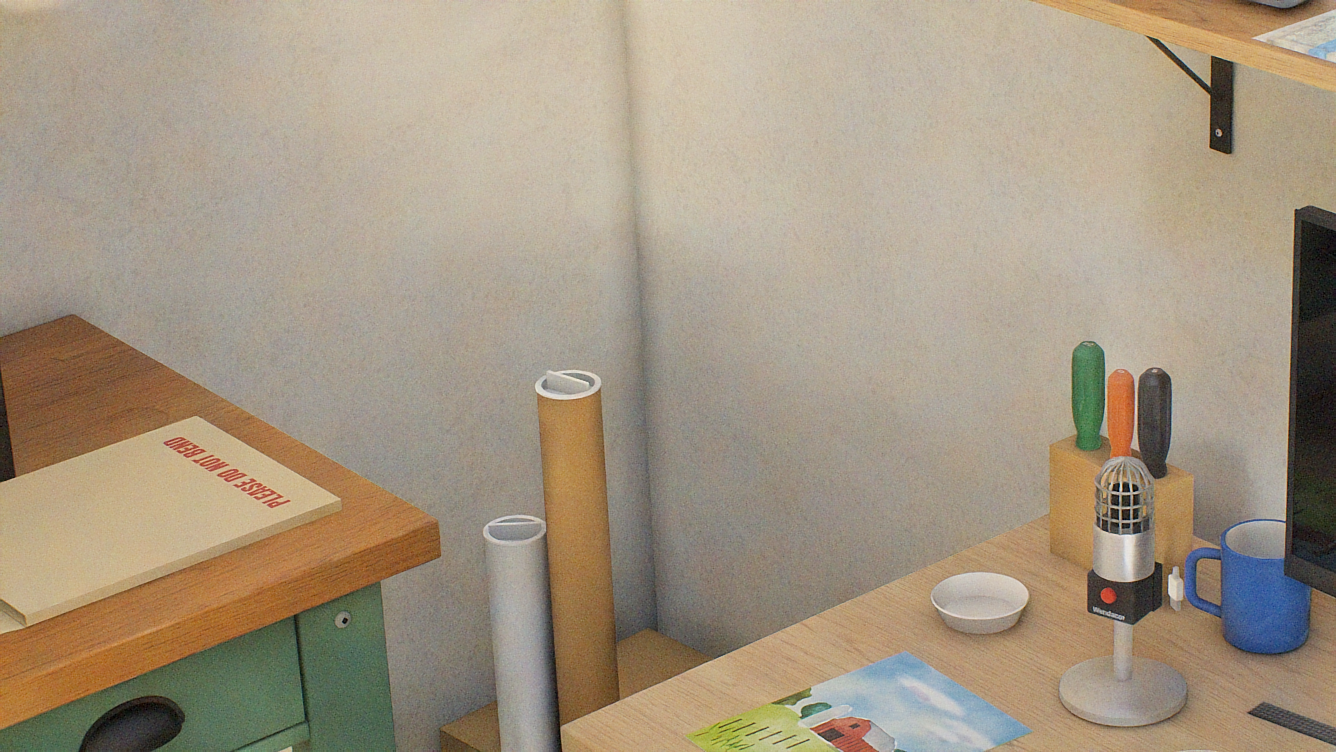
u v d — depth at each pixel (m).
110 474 3.037
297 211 3.559
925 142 3.411
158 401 3.206
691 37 3.674
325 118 3.547
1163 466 3.059
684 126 3.732
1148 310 3.221
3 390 3.013
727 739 2.891
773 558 3.838
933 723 2.899
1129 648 2.901
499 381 3.803
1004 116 3.304
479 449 3.814
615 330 3.892
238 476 3.021
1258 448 3.156
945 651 3.016
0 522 2.957
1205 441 3.211
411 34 3.586
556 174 3.768
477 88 3.663
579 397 3.107
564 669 3.230
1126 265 3.227
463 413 3.784
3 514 2.972
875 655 3.015
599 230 3.832
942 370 3.496
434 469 3.780
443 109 3.642
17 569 2.872
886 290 3.531
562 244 3.804
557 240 3.797
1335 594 2.764
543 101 3.726
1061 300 3.316
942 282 3.454
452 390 3.764
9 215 3.340
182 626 2.804
